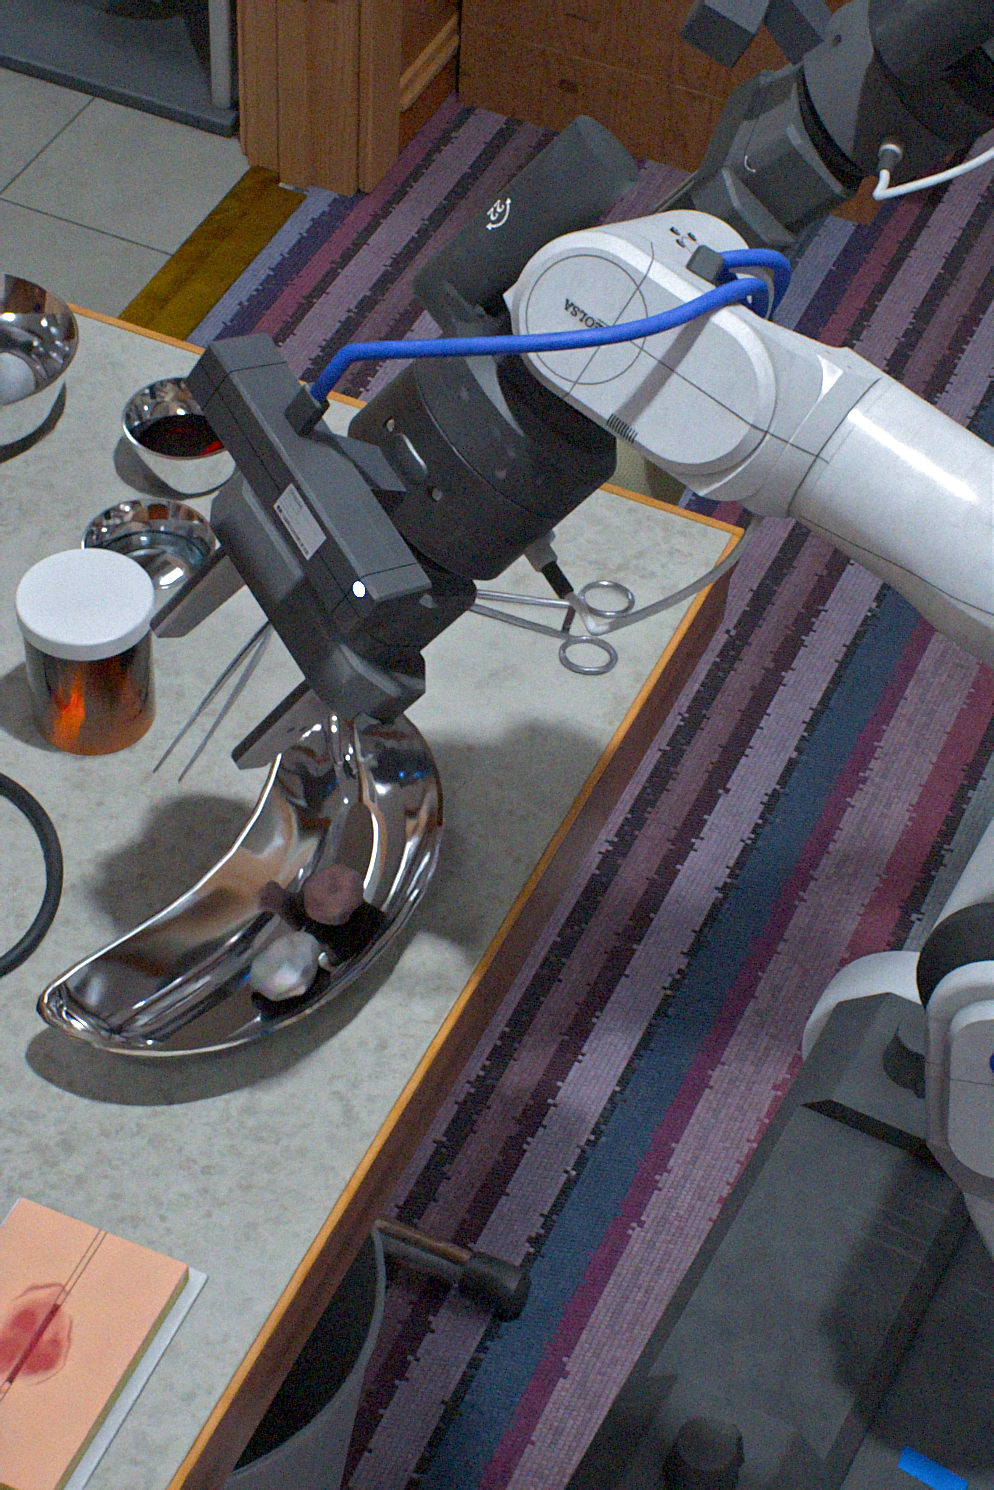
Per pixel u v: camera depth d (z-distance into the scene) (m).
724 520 2.634
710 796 2.400
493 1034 2.220
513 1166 2.137
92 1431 1.143
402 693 1.166
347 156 2.907
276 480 1.071
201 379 1.087
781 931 2.304
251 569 1.174
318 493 1.063
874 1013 1.987
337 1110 1.268
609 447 1.135
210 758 1.408
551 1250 2.089
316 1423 1.640
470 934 1.340
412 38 2.952
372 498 1.077
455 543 1.124
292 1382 1.944
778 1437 1.756
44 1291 1.180
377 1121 1.265
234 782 1.398
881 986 2.035
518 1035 2.221
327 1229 1.226
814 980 2.272
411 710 1.436
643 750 1.505
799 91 1.388
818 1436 1.782
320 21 2.804
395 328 2.801
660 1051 2.217
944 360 2.807
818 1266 1.866
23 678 1.439
